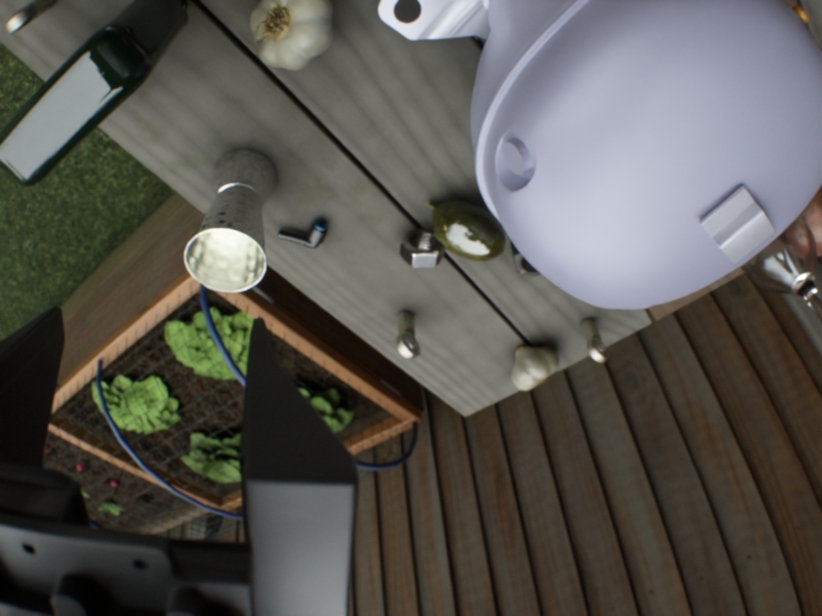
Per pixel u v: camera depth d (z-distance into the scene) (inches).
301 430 4.40
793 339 36.55
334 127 13.85
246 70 12.45
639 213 8.61
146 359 44.26
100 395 38.19
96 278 53.80
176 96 12.62
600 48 7.70
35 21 10.38
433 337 19.90
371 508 51.70
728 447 35.48
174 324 41.07
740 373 37.79
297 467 3.94
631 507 37.68
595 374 45.58
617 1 7.58
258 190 13.52
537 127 8.50
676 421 39.10
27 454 5.09
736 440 35.33
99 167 48.21
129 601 3.10
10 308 58.77
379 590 45.88
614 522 38.00
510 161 9.10
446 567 43.54
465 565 42.92
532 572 39.25
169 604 3.00
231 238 13.63
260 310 37.96
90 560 2.93
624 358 44.81
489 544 42.94
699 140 7.77
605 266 9.37
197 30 11.54
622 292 9.84
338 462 4.07
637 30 7.37
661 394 40.88
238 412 50.99
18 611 2.76
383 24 12.08
